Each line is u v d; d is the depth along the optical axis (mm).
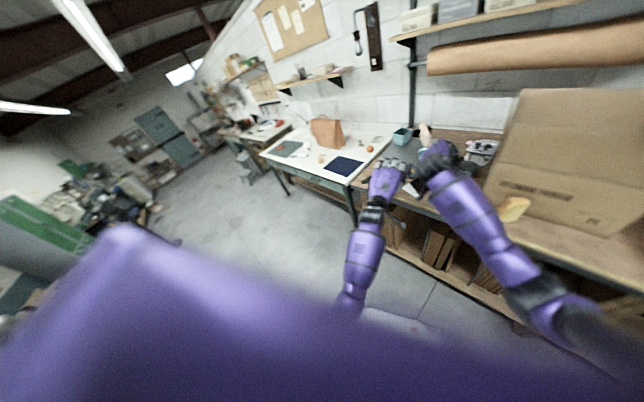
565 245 491
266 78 2154
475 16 579
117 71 2596
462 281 1089
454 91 977
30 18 1295
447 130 1130
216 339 60
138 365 61
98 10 1614
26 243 1502
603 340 205
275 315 62
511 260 401
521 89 763
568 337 262
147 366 60
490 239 433
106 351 70
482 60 688
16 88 1987
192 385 51
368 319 55
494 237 428
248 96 2863
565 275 896
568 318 267
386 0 889
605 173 376
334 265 1659
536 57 566
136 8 1810
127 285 100
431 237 1000
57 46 1520
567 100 499
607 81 548
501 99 846
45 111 2275
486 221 432
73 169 3379
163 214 3921
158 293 86
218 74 3078
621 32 407
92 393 57
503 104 853
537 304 345
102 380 60
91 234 2582
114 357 66
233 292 75
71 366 69
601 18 477
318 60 1481
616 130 451
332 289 1507
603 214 427
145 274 102
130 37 2606
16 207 1548
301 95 1955
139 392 54
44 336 127
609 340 200
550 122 564
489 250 439
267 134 2435
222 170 4574
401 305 1253
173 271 97
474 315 1062
